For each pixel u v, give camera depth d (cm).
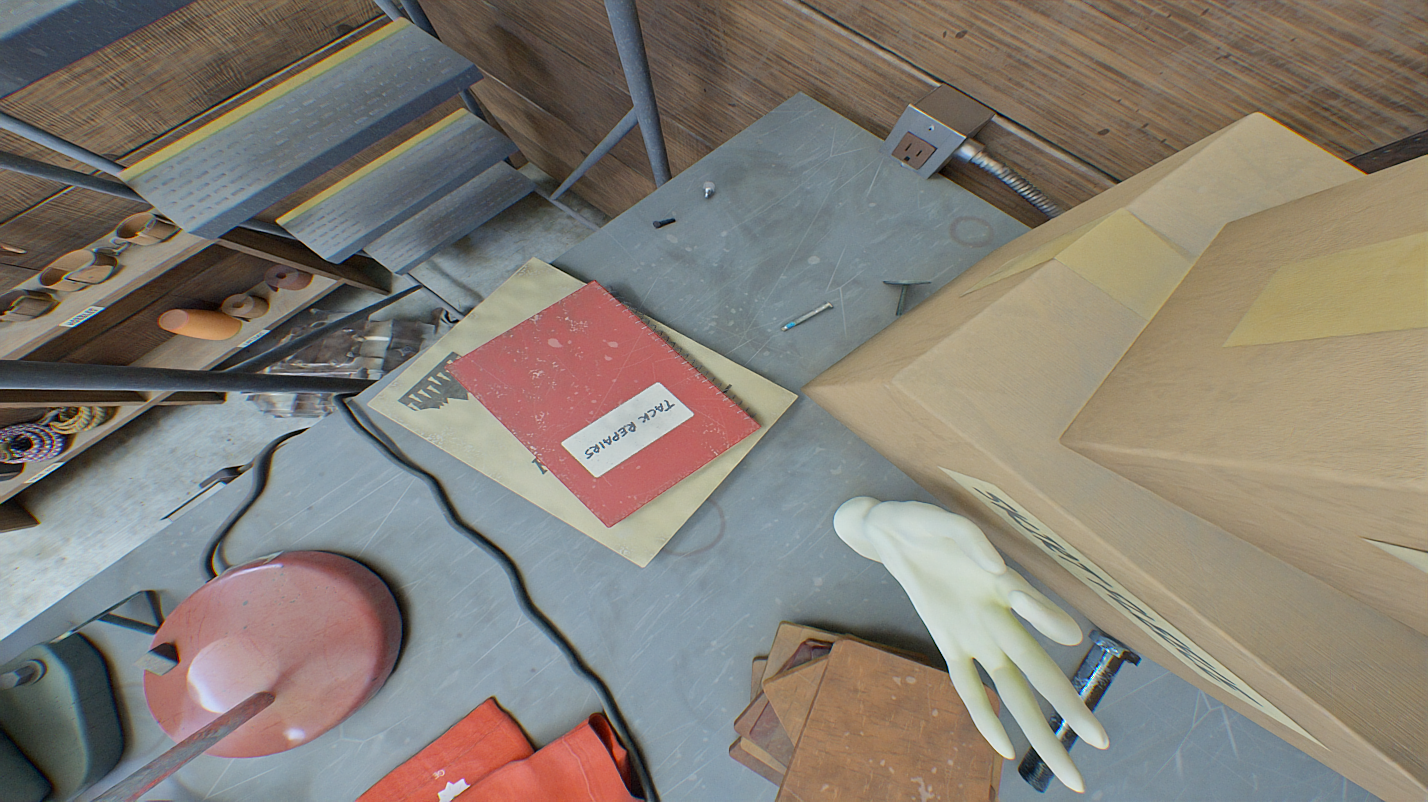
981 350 14.4
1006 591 18.6
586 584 27.1
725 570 27.4
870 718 21.7
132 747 24.9
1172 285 14.9
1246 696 16.2
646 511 26.6
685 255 32.1
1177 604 13.1
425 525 27.7
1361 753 12.9
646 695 25.8
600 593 27.0
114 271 81.1
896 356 17.3
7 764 22.6
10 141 65.7
